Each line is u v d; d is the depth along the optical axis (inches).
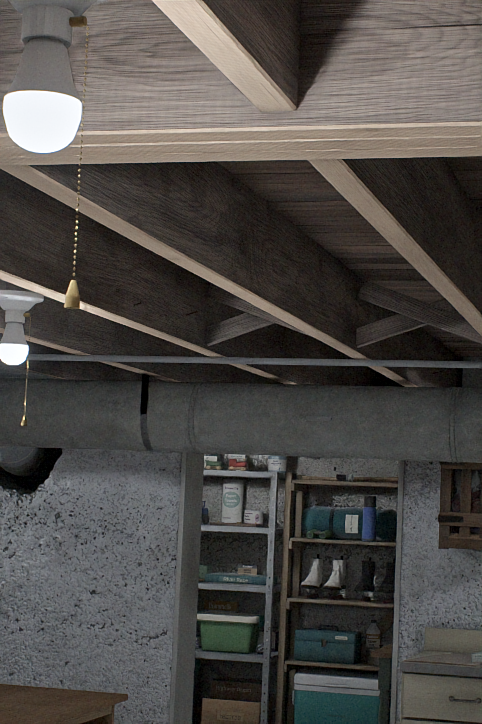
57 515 257.56
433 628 236.82
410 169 88.97
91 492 256.12
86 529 255.66
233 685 353.19
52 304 159.74
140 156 68.20
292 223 127.67
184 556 251.80
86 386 194.58
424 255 95.15
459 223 109.52
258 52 56.25
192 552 256.00
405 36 61.19
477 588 237.24
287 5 60.30
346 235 132.21
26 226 114.22
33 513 258.45
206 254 104.49
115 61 64.47
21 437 196.27
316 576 352.80
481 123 60.02
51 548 256.82
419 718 215.93
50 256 118.76
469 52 60.41
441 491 223.23
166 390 191.29
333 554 361.52
